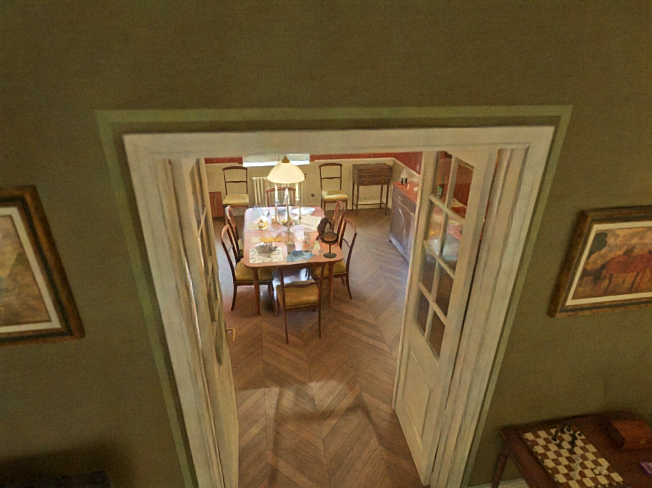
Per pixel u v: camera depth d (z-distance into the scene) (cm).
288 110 125.0
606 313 193.5
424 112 132.9
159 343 155.7
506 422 219.0
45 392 156.9
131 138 118.8
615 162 155.3
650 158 157.4
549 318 188.1
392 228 590.9
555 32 128.9
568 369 207.7
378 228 662.5
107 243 134.3
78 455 174.9
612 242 170.7
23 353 147.4
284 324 386.1
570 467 193.7
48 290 134.4
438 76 128.6
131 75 113.5
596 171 155.7
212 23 111.2
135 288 143.6
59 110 114.2
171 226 138.5
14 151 116.9
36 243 127.1
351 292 478.6
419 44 123.3
